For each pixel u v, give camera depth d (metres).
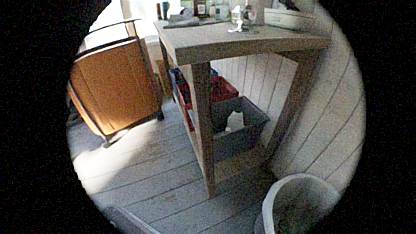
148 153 1.040
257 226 0.565
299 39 0.313
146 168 0.939
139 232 0.444
